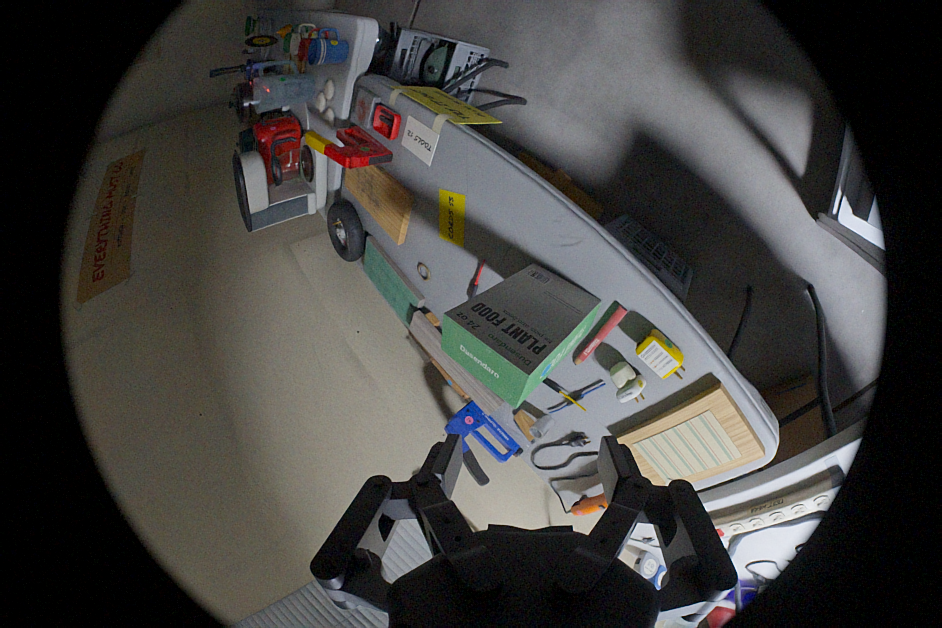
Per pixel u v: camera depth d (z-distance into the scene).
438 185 0.577
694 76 0.622
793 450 0.461
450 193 0.561
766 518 0.262
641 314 0.393
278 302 0.858
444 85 1.087
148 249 0.726
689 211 0.842
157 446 0.431
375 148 0.625
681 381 0.376
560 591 0.053
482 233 0.549
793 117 0.443
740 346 0.839
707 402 0.335
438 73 1.138
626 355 0.434
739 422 0.300
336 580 0.059
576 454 0.599
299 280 0.938
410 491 0.110
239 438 0.571
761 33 0.380
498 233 0.523
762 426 0.286
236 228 0.961
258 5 1.170
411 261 0.746
